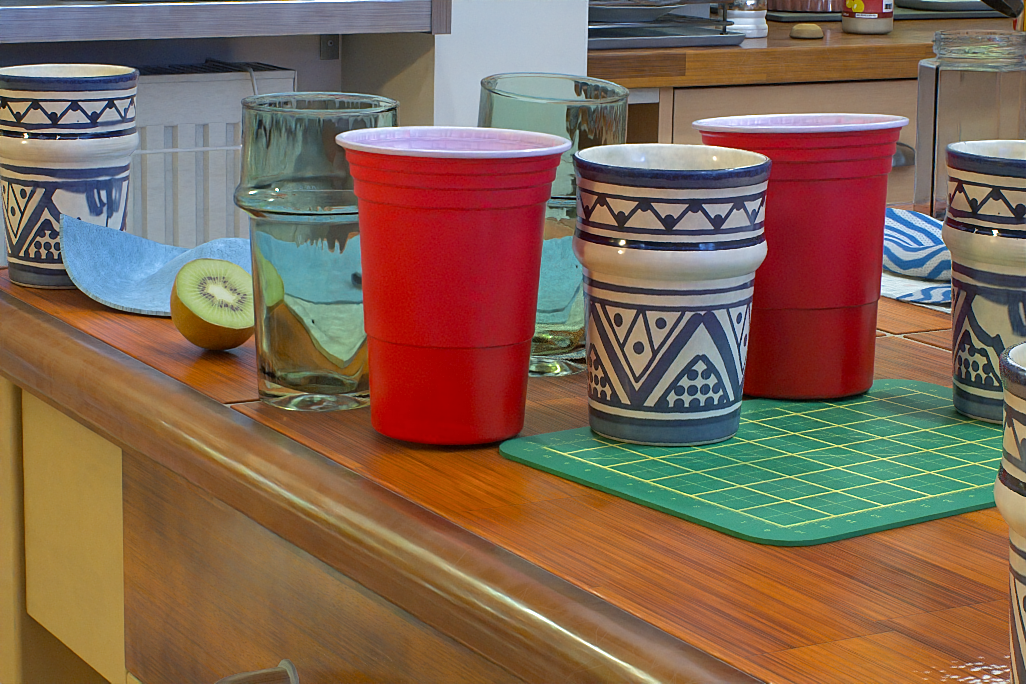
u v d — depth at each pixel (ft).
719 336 3.278
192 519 3.726
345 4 7.943
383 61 8.613
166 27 7.658
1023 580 2.111
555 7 8.480
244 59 8.714
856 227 3.534
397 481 3.132
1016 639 2.138
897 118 3.635
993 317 3.427
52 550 4.322
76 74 4.508
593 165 3.247
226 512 3.524
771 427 3.423
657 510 3.021
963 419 3.492
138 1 7.658
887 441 3.357
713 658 2.483
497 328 3.256
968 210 3.421
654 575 2.757
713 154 3.423
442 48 8.295
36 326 4.075
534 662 2.684
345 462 3.221
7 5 7.428
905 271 4.618
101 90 4.297
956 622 2.611
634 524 2.958
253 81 8.230
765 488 3.104
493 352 3.265
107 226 4.376
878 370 3.836
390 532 2.963
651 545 2.873
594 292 3.304
